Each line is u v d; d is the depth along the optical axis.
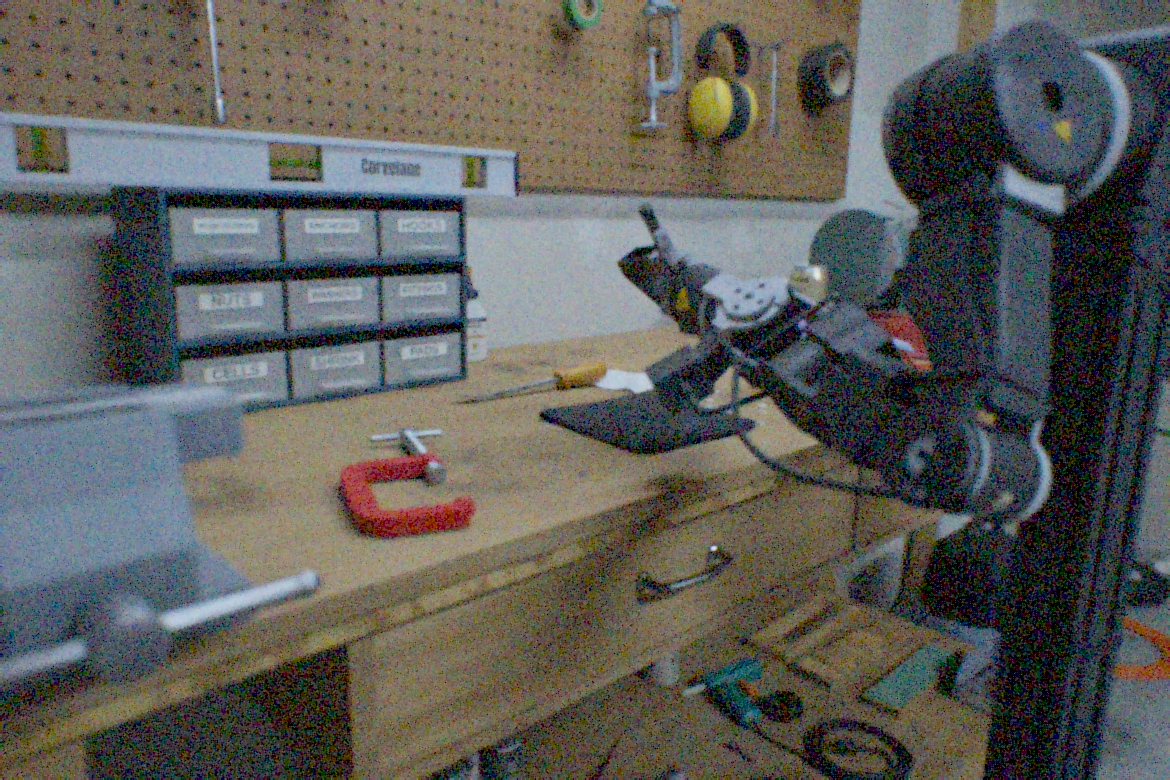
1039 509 0.679
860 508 0.980
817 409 0.563
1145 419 0.641
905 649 1.700
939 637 1.754
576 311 1.411
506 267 1.297
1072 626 0.651
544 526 0.587
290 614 0.463
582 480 0.686
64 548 0.338
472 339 1.167
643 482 0.685
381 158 0.956
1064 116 0.506
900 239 1.486
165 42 0.904
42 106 0.840
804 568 0.925
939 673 1.585
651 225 0.716
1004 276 0.486
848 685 1.570
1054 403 0.660
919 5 1.989
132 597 0.341
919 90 0.535
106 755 1.014
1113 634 0.670
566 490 0.662
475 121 1.184
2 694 0.370
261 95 0.981
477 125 1.188
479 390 1.005
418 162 0.990
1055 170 0.497
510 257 1.299
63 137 0.751
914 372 0.540
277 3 0.976
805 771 1.327
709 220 1.604
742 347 0.665
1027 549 0.684
